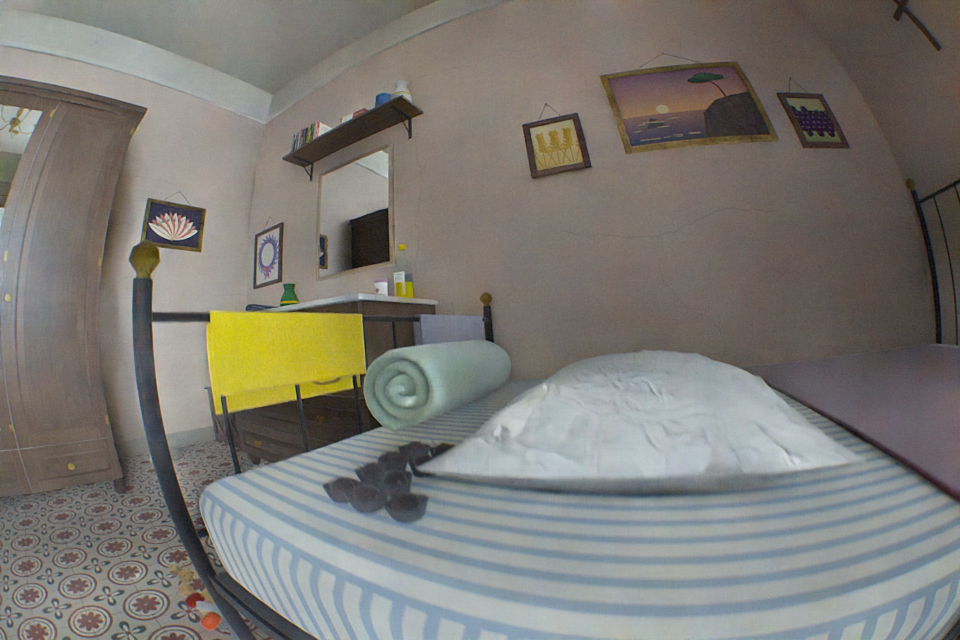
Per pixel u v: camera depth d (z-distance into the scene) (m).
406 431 0.651
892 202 0.686
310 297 2.010
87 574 0.353
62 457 0.694
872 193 0.737
